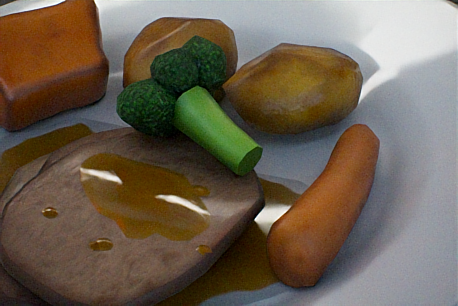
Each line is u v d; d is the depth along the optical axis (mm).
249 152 435
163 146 455
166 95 442
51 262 403
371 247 425
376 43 518
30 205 423
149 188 429
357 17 533
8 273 413
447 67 492
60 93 512
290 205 455
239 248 439
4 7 568
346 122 494
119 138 457
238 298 419
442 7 519
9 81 503
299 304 405
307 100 472
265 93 477
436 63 496
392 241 420
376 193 455
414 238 417
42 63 510
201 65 450
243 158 435
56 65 512
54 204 423
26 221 417
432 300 381
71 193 428
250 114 478
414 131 473
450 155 451
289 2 551
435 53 501
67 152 463
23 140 514
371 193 456
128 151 450
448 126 465
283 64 479
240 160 435
